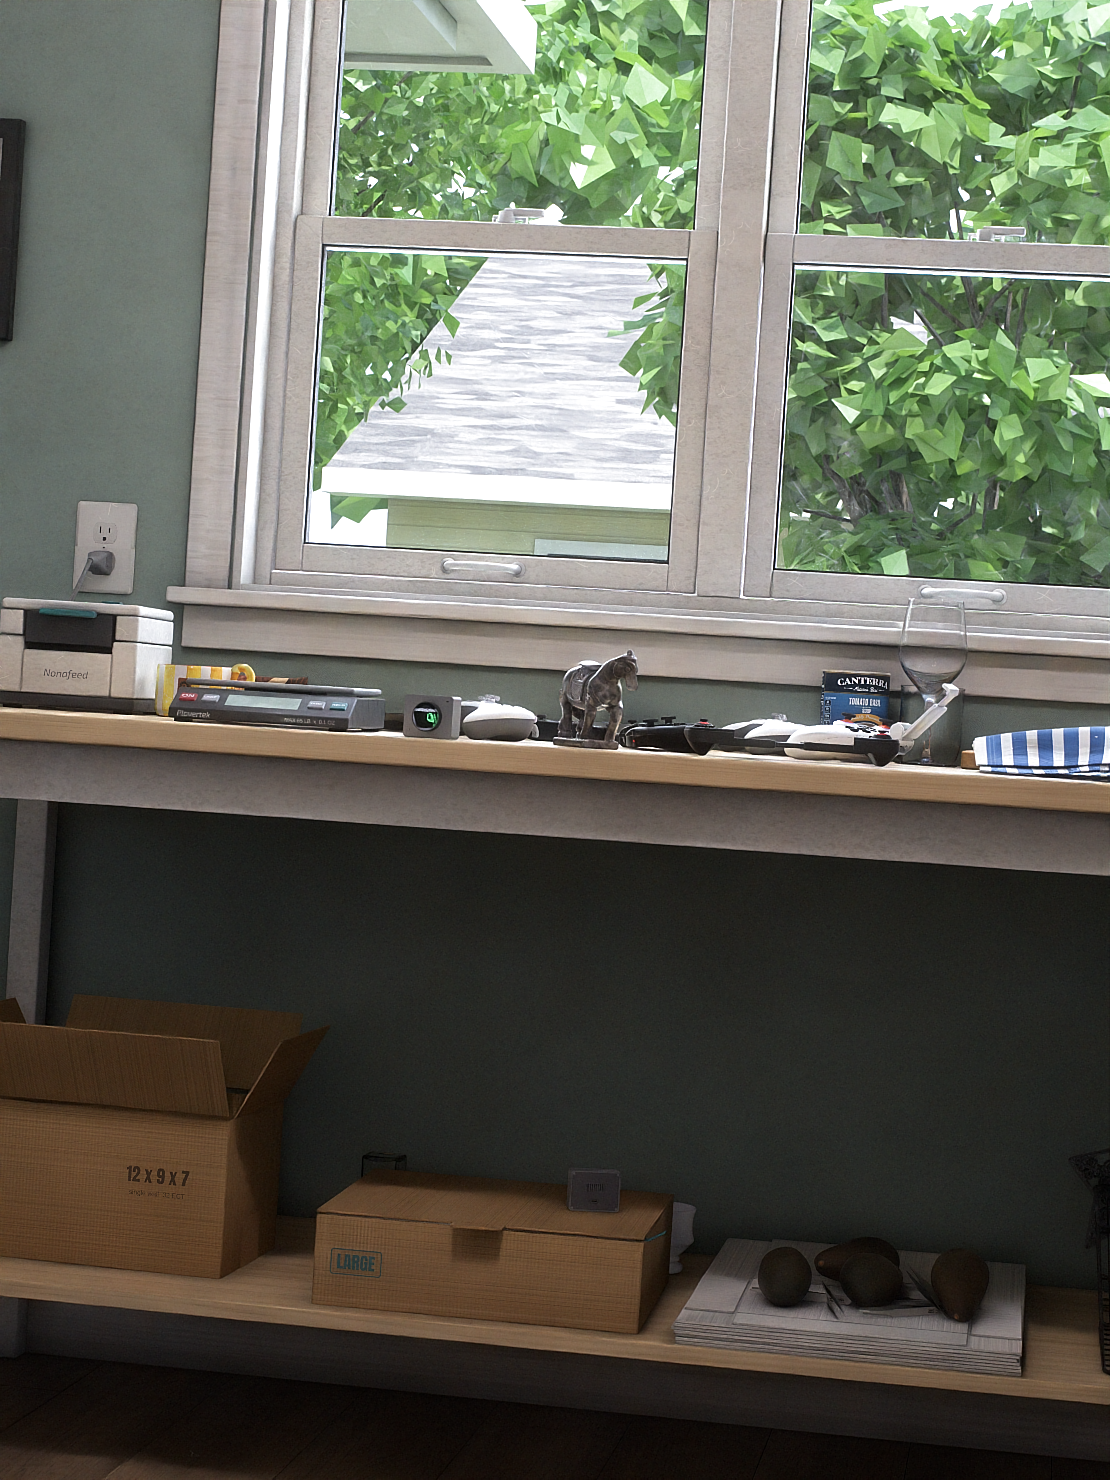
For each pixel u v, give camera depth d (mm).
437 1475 3613
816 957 3962
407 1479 3586
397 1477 3592
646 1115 3998
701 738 3397
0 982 4141
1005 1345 3371
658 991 3995
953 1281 3488
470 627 4021
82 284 4120
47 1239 3639
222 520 4079
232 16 4069
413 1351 4038
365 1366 4048
